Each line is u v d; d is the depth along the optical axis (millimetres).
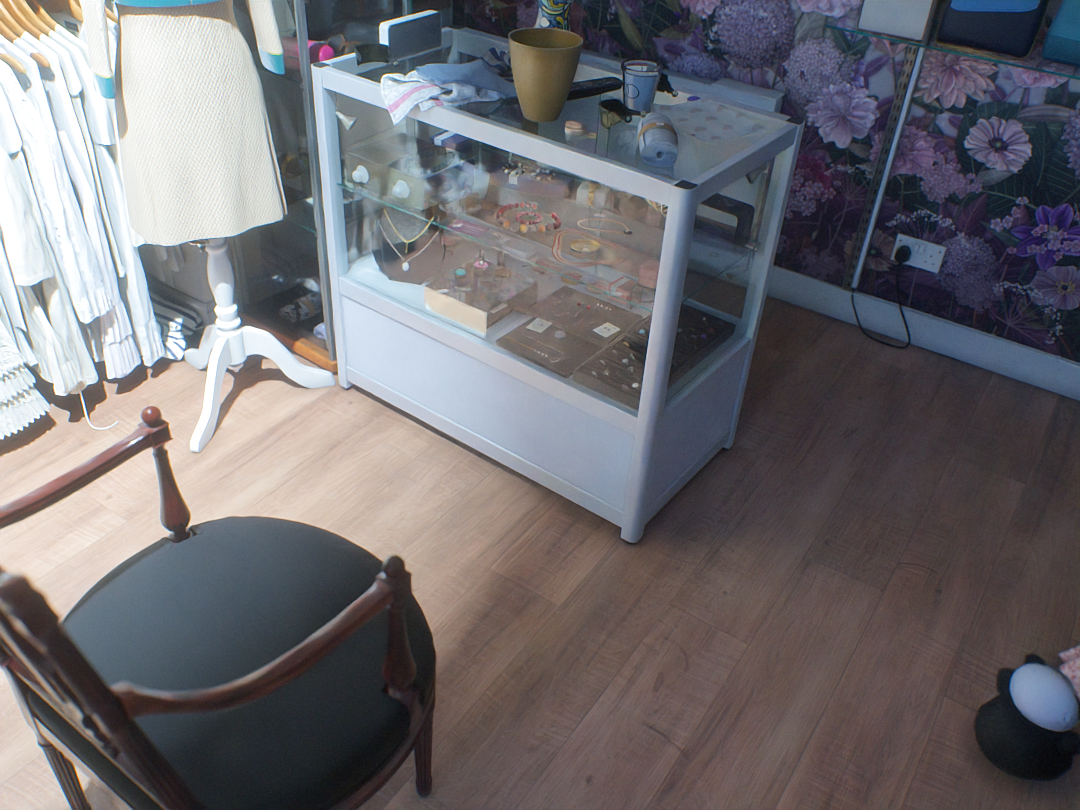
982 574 2235
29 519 2209
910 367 2944
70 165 2255
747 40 2894
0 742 1746
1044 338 2825
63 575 2078
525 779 1745
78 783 1567
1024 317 2828
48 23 2224
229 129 2120
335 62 2190
